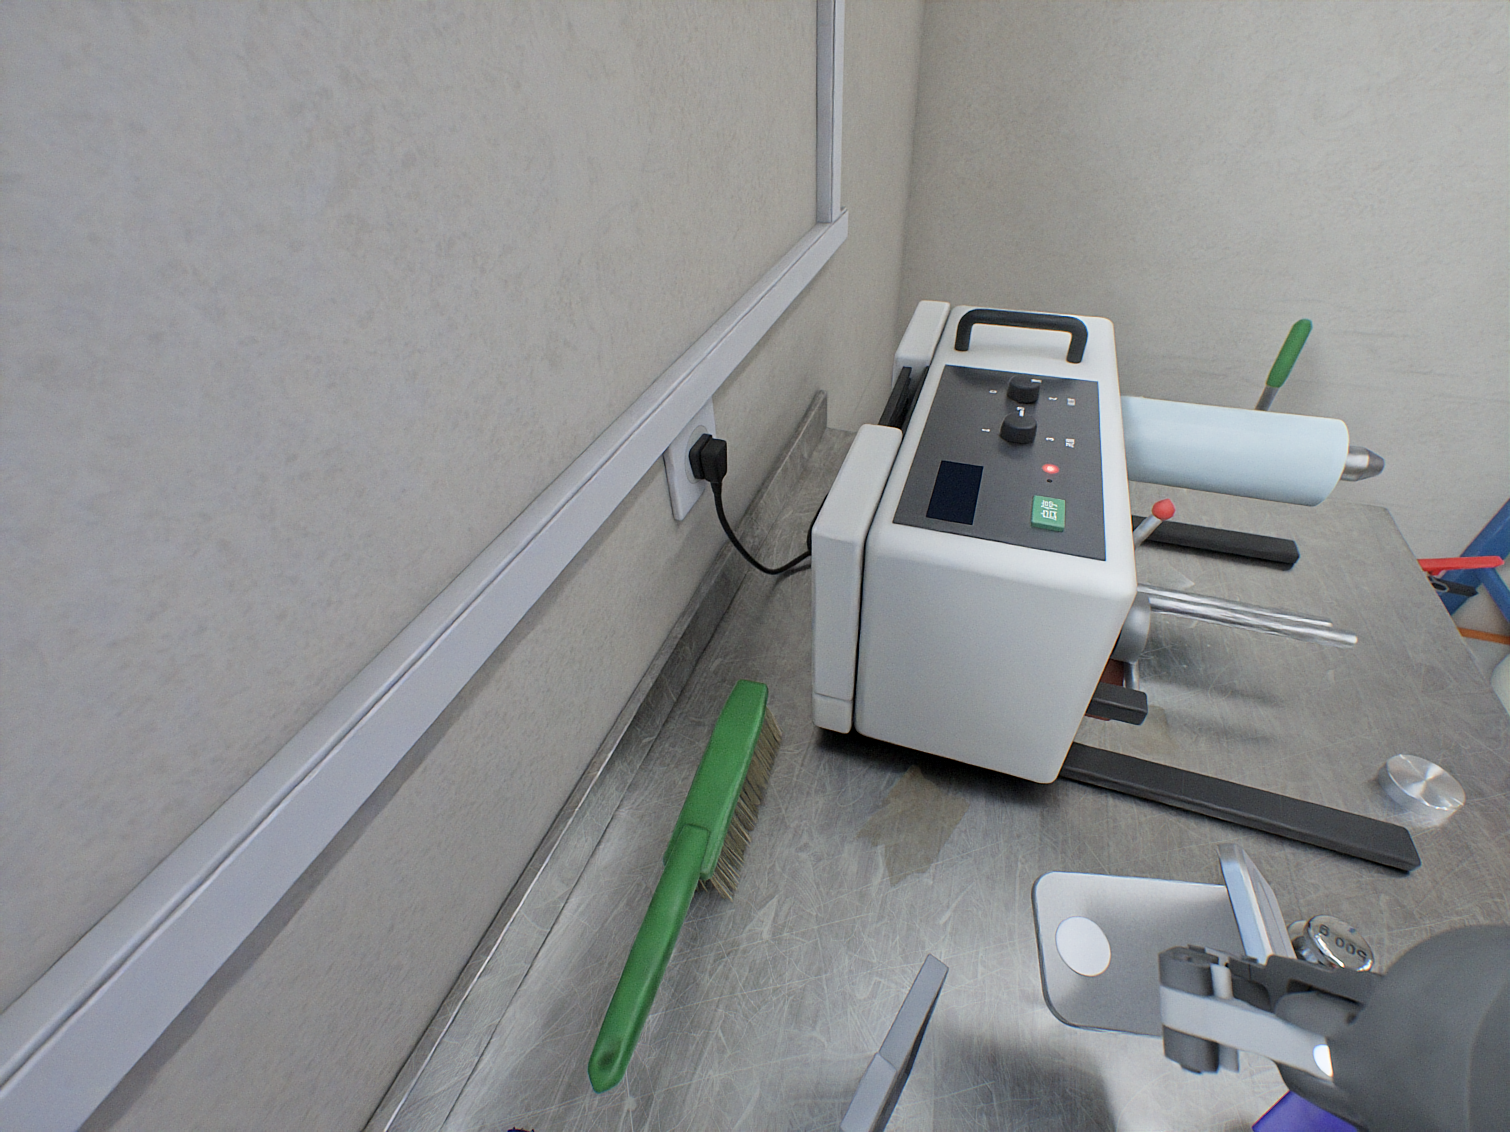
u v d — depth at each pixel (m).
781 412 0.810
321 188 0.241
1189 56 1.089
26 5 0.169
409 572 0.311
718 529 0.682
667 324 0.501
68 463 0.191
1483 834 0.502
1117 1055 0.408
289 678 0.264
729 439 0.664
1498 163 1.055
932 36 1.181
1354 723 0.575
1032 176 1.259
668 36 0.432
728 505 0.696
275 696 0.260
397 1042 0.366
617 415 0.458
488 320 0.329
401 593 0.309
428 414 0.305
